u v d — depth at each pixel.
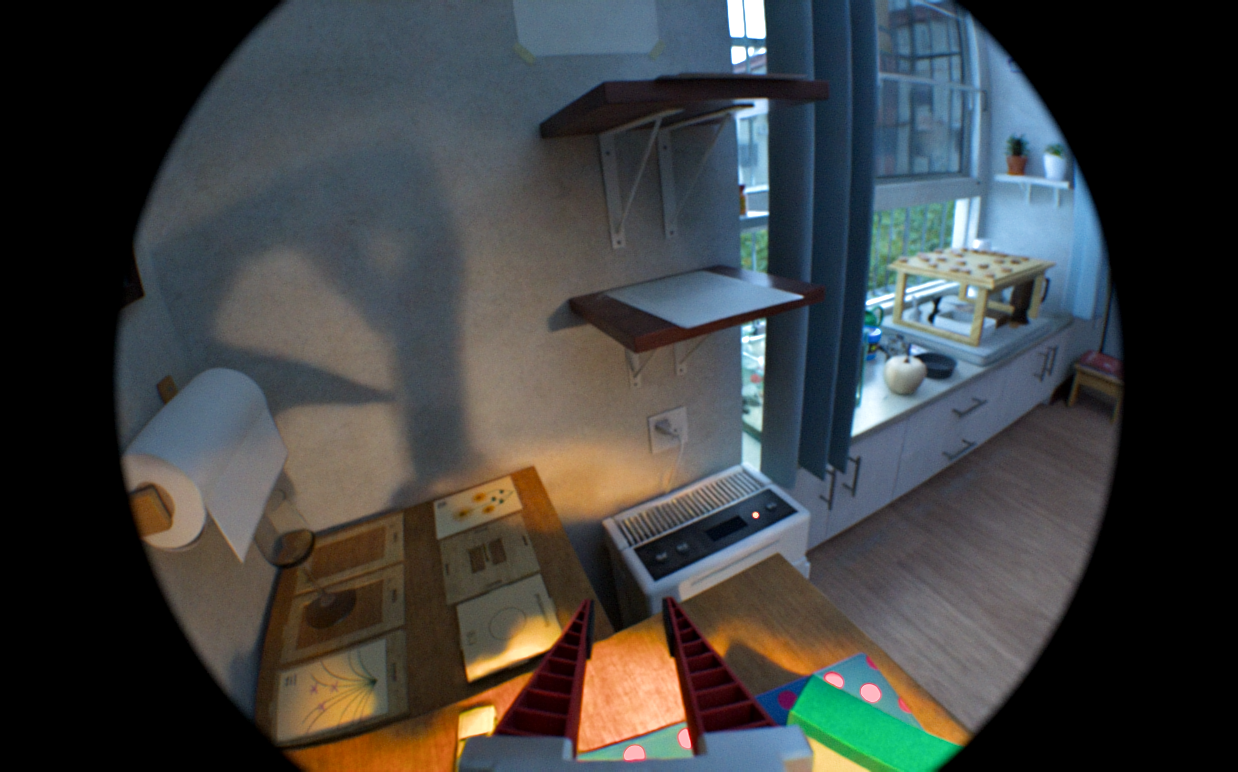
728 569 0.720
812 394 0.869
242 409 0.427
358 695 0.402
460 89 0.552
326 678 0.420
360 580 0.555
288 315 0.559
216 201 0.477
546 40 0.570
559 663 0.150
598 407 0.810
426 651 0.456
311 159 0.509
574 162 0.646
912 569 1.223
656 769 0.087
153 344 0.441
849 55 0.586
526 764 0.088
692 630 0.170
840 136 0.646
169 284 0.480
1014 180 1.613
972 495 1.441
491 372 0.705
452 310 0.648
